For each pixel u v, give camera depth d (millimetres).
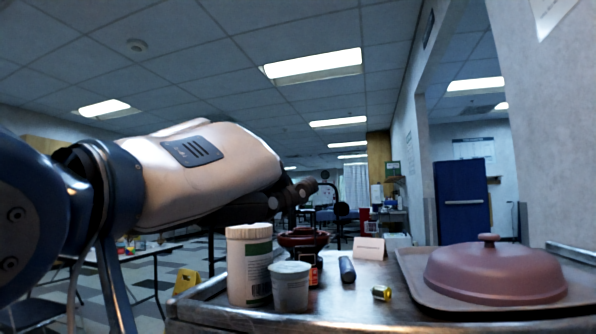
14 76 2619
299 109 4411
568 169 593
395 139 4872
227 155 207
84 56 2434
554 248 547
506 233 4841
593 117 491
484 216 2629
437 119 5139
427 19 1865
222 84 3337
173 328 338
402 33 2318
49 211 90
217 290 446
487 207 2630
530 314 279
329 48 2578
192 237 7258
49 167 87
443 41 1749
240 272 394
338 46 2544
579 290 321
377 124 5460
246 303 386
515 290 318
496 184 5002
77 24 1946
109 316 106
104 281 115
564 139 603
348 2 1925
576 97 541
